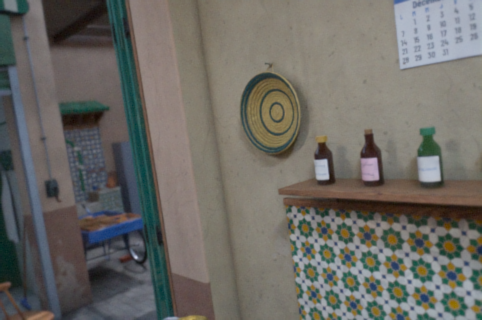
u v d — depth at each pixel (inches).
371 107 47.99
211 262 68.37
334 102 51.47
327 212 54.33
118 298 179.57
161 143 70.96
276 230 62.53
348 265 53.32
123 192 326.31
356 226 51.46
